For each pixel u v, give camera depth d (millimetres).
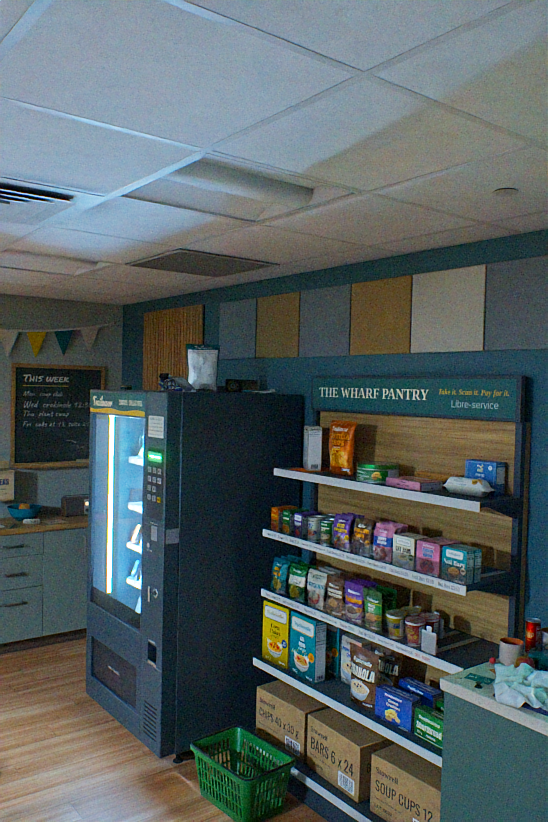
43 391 5302
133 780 3345
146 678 3511
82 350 5489
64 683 4419
